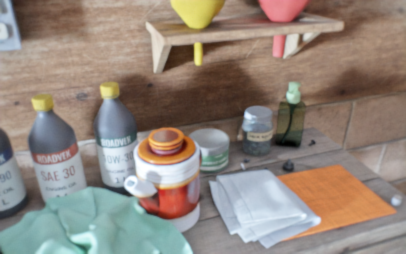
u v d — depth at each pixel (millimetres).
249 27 650
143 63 769
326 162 820
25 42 675
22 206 679
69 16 679
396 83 1046
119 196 690
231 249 584
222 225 635
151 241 586
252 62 856
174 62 791
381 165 1291
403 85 1059
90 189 673
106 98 645
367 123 1165
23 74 701
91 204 660
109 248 528
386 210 662
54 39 690
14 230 629
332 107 1081
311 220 623
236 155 854
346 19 886
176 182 564
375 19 914
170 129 602
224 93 871
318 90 962
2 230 632
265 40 840
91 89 759
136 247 584
